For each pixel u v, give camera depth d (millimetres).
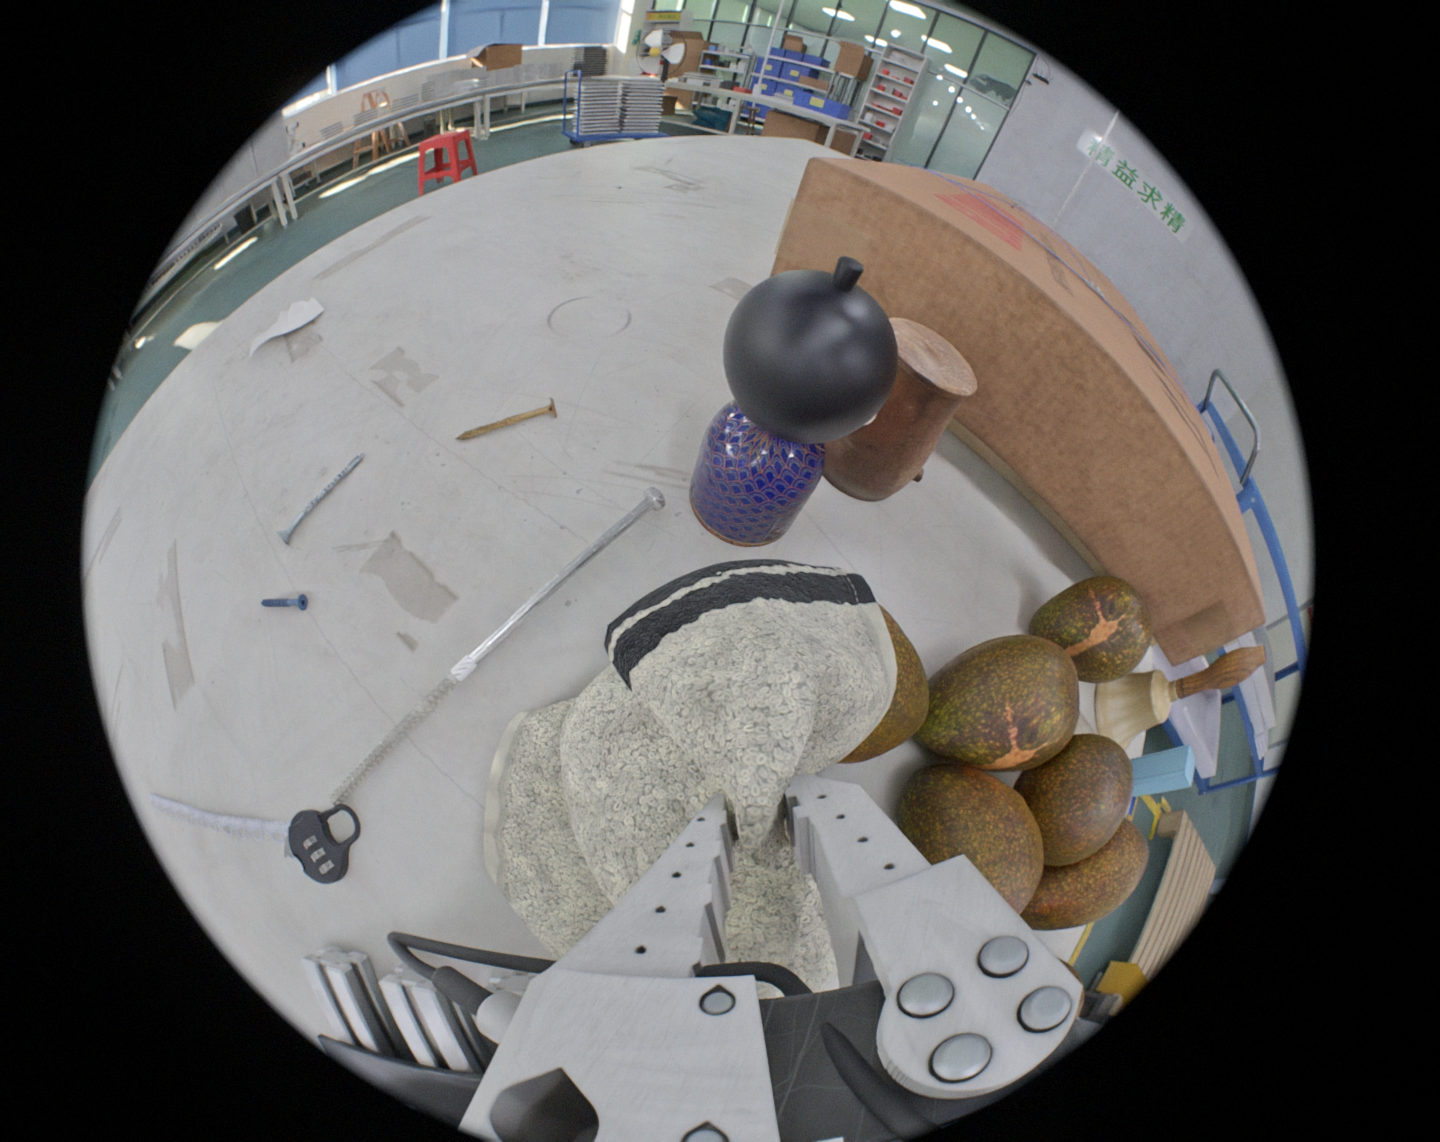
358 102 2024
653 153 586
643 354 291
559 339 287
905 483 245
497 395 256
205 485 184
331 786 142
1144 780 163
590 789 116
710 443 197
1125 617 173
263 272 1441
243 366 238
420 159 1654
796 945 83
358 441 225
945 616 240
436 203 407
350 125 2238
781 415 149
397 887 130
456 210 393
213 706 133
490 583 204
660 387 278
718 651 108
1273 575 1518
